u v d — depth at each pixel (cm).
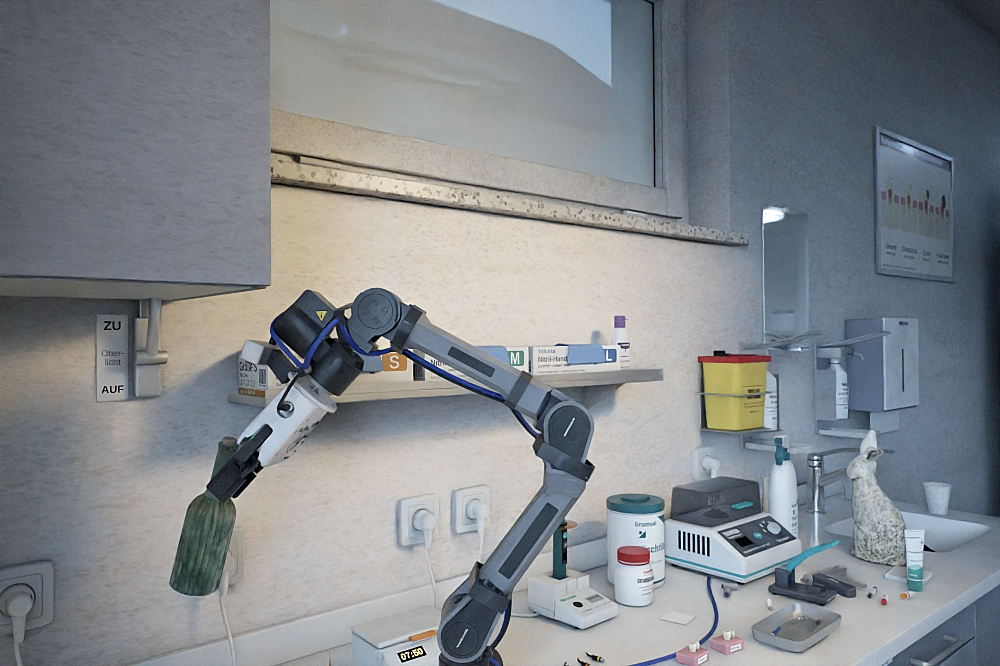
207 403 109.4
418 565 133.3
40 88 67.7
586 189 179.5
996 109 347.3
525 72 172.5
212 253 77.6
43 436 95.8
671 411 182.3
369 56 145.4
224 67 78.7
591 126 187.1
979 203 330.4
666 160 200.7
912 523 209.4
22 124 66.8
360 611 123.8
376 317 90.2
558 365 138.8
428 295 135.5
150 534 104.1
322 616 119.3
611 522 150.2
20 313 94.3
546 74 177.0
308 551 119.5
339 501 123.3
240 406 112.6
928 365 289.7
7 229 65.9
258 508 114.2
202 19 77.2
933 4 297.5
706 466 187.7
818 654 116.8
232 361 111.9
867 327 237.8
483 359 91.3
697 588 148.0
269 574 115.3
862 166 253.6
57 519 96.7
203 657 107.0
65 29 69.1
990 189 340.4
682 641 122.2
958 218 313.0
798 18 225.9
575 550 157.4
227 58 78.9
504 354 129.6
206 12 77.5
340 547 123.3
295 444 94.3
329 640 120.0
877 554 161.9
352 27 143.1
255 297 114.3
